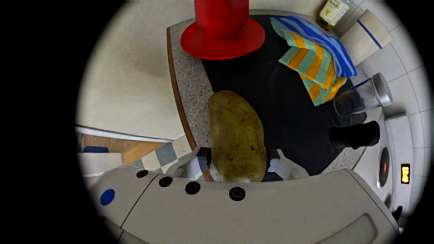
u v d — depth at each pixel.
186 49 0.115
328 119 0.160
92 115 0.114
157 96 0.323
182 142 0.897
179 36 0.139
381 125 0.222
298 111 0.150
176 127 0.688
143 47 0.139
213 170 0.115
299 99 0.155
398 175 0.181
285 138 0.139
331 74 0.159
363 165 0.167
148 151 0.792
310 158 0.141
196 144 0.117
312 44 0.151
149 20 0.096
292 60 0.161
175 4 0.102
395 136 0.194
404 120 0.151
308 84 0.159
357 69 0.242
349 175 0.057
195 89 0.128
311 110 0.156
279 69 0.159
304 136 0.145
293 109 0.149
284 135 0.139
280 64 0.161
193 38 0.126
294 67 0.158
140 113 0.323
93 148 0.377
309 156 0.141
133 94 0.226
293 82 0.159
